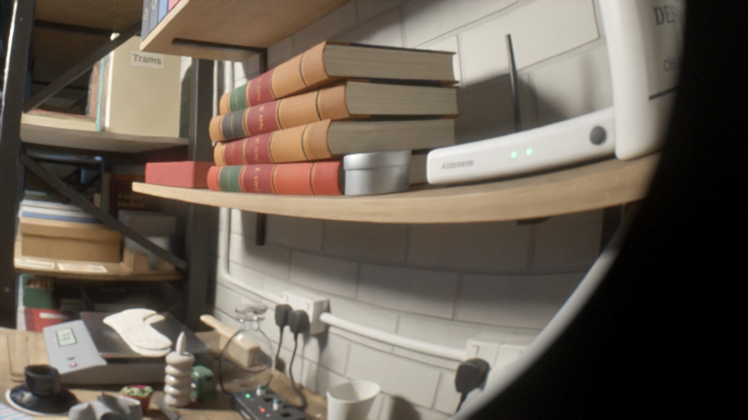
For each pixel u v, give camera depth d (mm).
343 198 367
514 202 194
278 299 839
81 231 1348
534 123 416
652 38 134
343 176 428
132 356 685
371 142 452
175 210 1644
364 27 804
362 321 604
